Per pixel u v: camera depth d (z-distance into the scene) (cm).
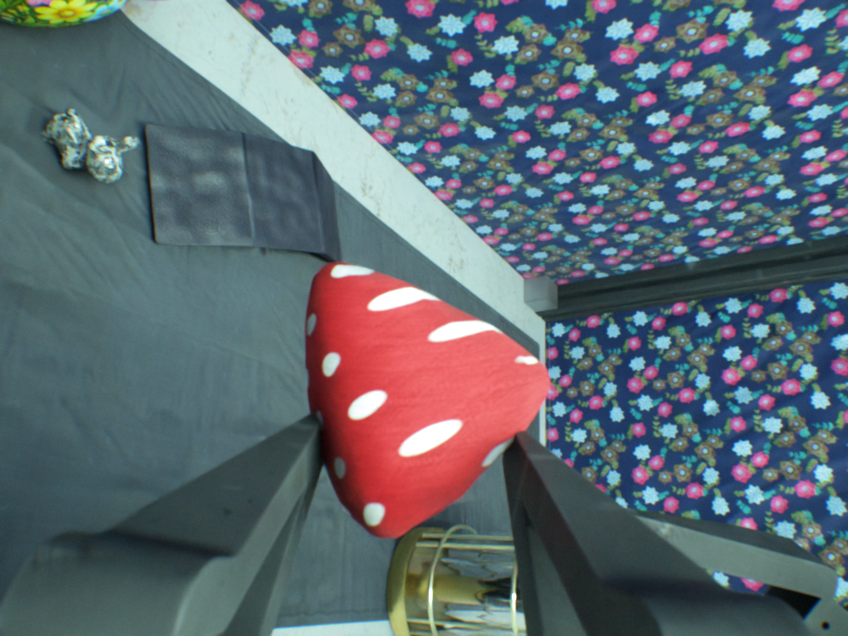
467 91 58.2
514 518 13.6
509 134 63.5
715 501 78.7
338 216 58.5
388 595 56.6
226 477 10.9
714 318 85.9
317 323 13.5
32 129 35.9
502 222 79.4
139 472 38.6
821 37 50.2
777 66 53.2
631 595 8.4
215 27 48.9
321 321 13.4
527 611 12.4
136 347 39.6
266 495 10.5
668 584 9.4
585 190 71.8
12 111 35.0
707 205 73.2
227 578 8.7
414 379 13.0
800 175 67.0
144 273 40.7
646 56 53.1
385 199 65.7
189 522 9.5
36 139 36.0
